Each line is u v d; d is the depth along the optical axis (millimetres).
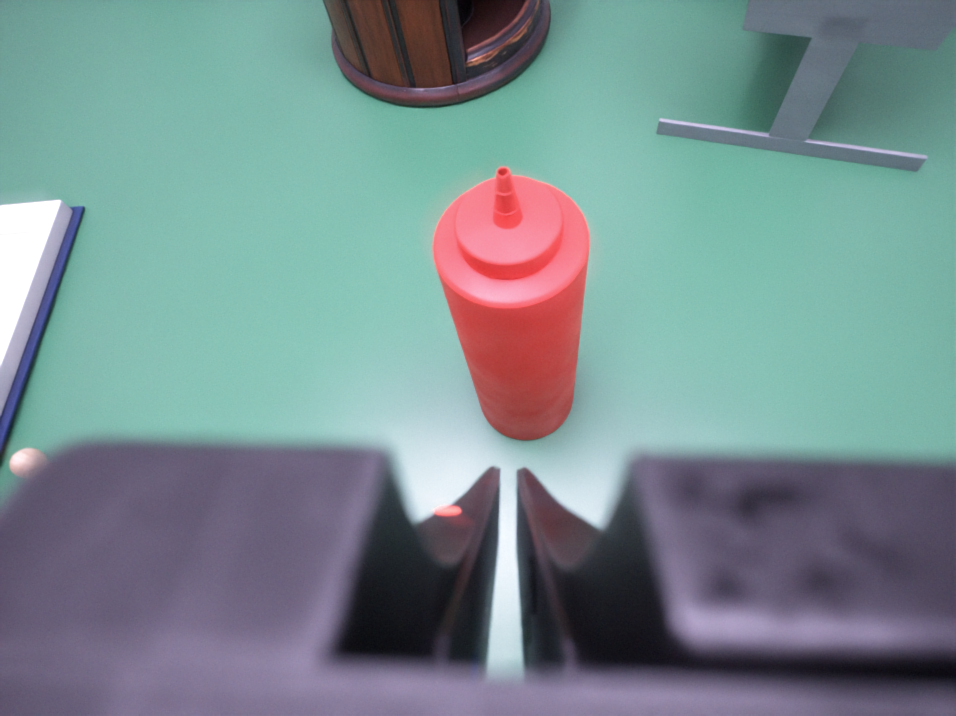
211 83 489
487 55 430
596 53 457
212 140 461
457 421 342
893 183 379
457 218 193
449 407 346
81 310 404
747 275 362
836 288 352
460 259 199
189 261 412
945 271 350
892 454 309
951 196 371
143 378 376
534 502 102
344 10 405
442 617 54
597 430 331
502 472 327
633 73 444
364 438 343
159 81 497
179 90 490
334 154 441
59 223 425
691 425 327
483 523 90
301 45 498
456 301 203
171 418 362
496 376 249
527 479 123
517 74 452
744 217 380
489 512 97
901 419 316
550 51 463
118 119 483
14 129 491
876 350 334
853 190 380
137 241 425
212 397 365
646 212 390
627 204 394
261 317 386
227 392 366
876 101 409
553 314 203
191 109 479
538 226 188
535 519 92
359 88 463
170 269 411
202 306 395
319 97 469
